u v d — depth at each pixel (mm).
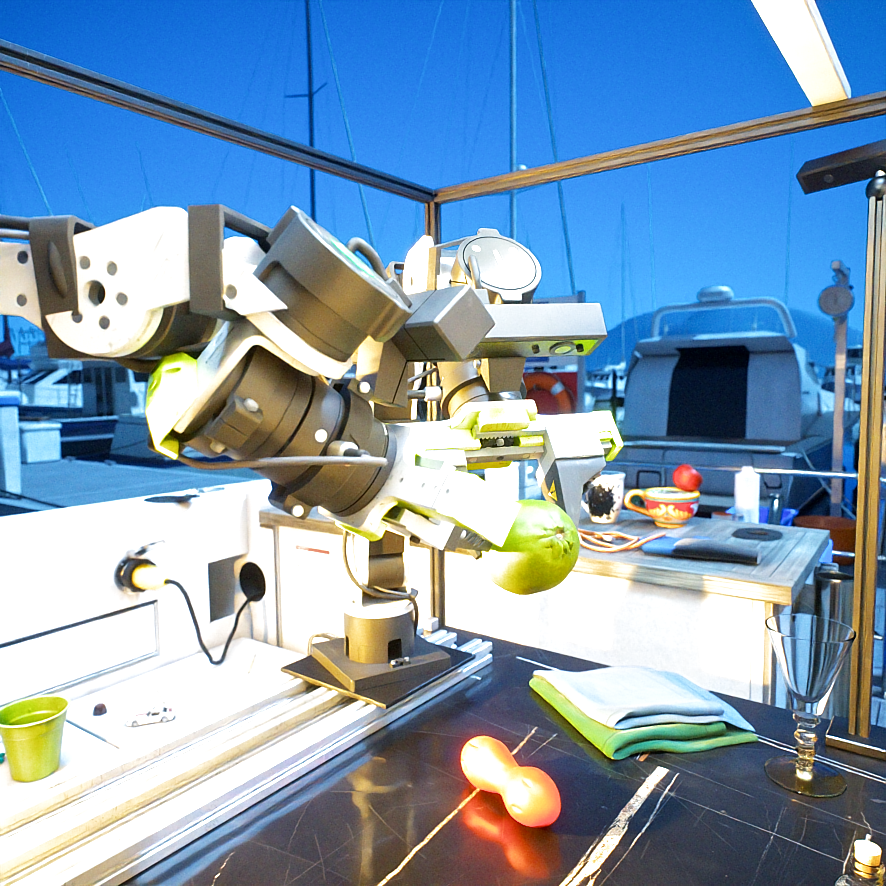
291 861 603
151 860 597
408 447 367
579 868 590
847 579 1236
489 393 501
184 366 330
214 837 636
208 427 309
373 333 318
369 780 724
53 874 550
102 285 335
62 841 600
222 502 1792
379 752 779
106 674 1555
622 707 807
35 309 326
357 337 322
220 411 316
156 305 308
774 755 763
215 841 630
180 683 1567
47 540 1438
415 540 370
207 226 299
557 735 812
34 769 1178
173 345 345
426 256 542
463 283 483
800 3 572
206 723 787
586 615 1317
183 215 302
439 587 1165
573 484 485
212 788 665
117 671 1575
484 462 505
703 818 655
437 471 333
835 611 1201
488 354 464
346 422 342
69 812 626
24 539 1401
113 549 1555
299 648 1780
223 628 1808
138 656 1614
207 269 300
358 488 355
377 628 892
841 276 4553
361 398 365
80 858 567
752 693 1156
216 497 1789
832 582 1200
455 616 1491
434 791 703
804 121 794
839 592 1196
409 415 832
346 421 343
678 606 1216
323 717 843
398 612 900
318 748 750
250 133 832
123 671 1586
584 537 1417
